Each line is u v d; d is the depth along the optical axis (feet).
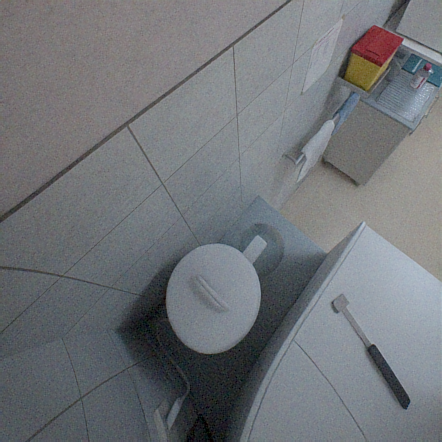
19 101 0.878
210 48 1.463
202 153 2.001
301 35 2.203
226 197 2.988
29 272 1.308
